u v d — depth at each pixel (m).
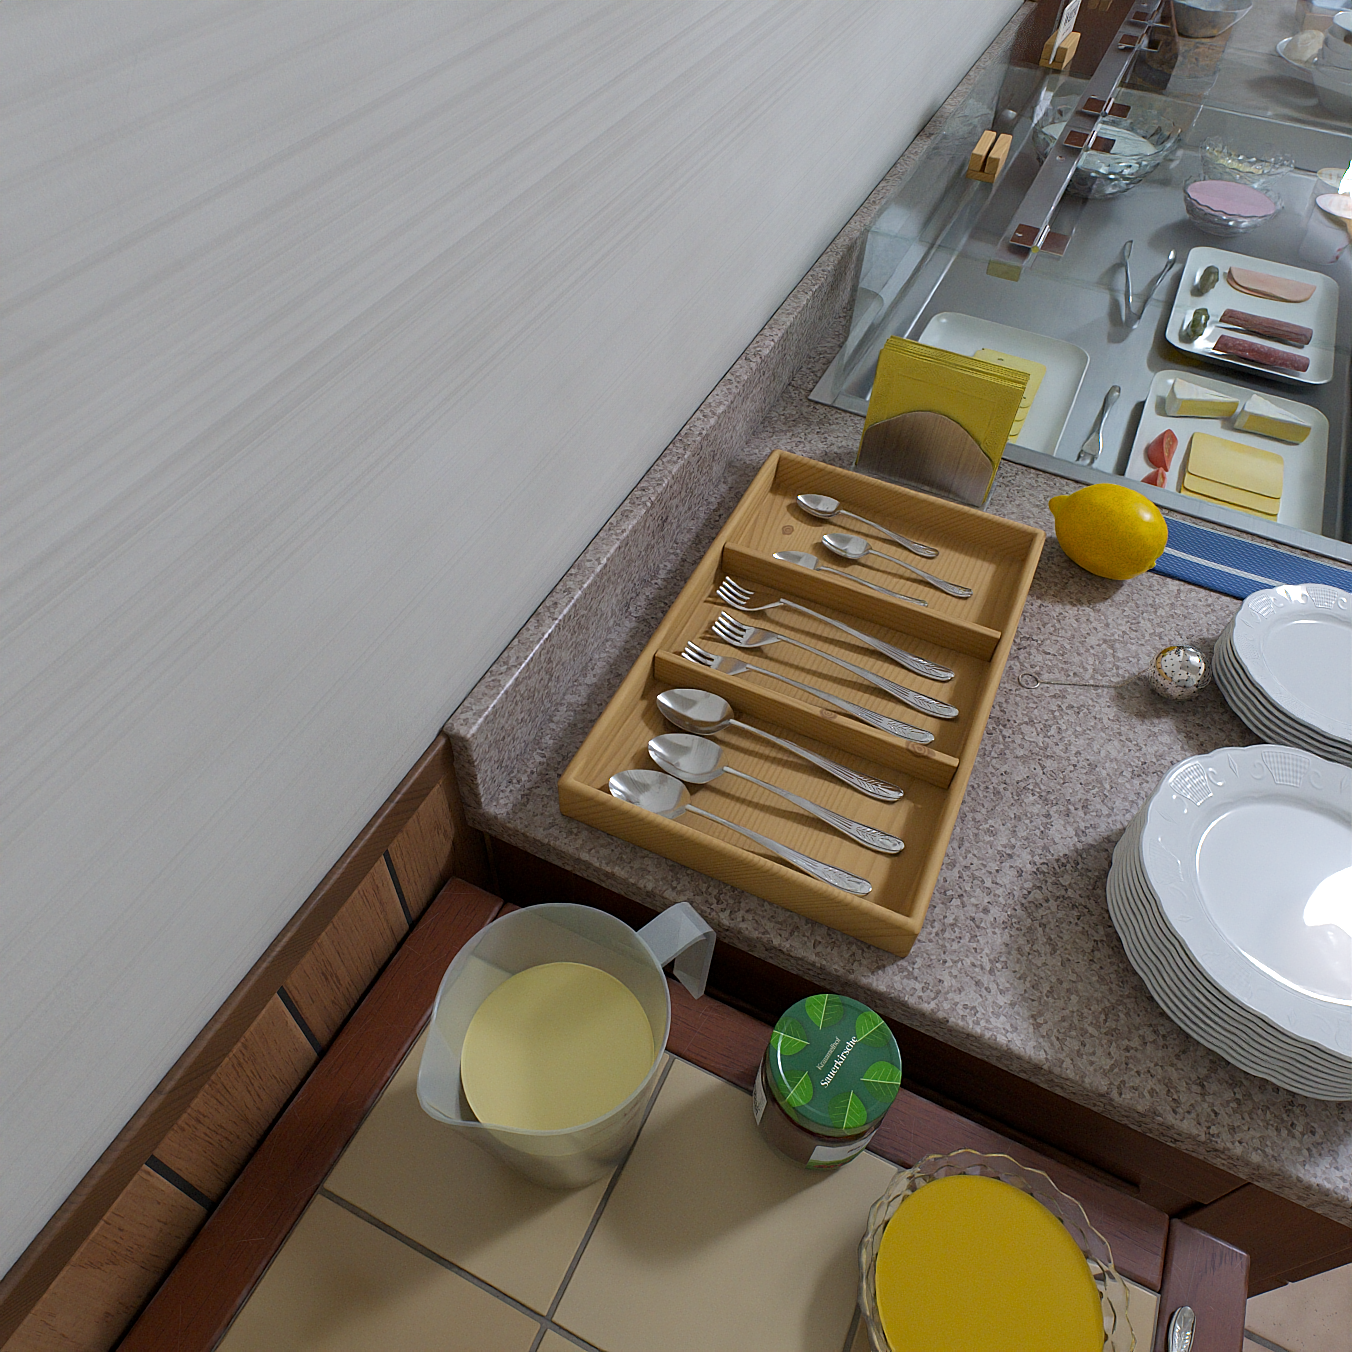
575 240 0.566
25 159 0.274
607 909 0.729
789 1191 0.578
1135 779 0.728
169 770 0.415
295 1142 0.583
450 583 0.576
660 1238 0.559
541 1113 0.513
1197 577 0.866
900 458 0.914
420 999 0.641
